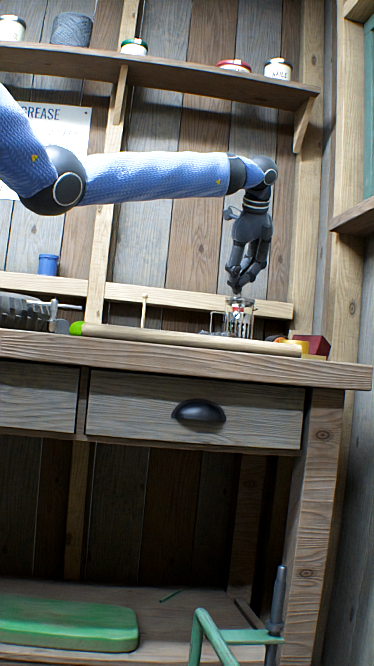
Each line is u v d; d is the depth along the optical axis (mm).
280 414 1217
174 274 1827
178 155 1188
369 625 1266
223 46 1886
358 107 1554
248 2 1908
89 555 1753
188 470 1808
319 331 1783
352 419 1511
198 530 1804
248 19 1904
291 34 1925
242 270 1485
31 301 1169
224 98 1794
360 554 1367
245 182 1324
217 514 1815
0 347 1087
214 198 1856
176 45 1862
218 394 1200
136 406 1175
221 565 1809
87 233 1794
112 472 1774
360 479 1425
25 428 1143
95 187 1054
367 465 1400
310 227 1851
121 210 1812
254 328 1856
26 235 1768
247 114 1886
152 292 1744
